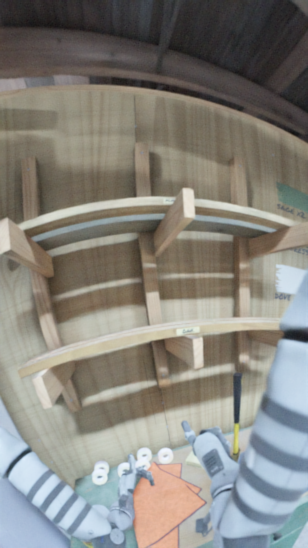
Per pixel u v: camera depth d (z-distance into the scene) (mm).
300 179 328
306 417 149
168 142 183
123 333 419
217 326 406
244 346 671
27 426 543
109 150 157
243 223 340
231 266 518
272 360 792
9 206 153
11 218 180
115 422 683
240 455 765
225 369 738
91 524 361
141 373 626
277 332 524
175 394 719
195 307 566
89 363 538
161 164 237
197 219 308
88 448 691
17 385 463
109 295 451
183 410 770
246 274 518
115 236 353
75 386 552
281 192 366
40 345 440
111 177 225
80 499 374
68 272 363
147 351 593
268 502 194
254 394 859
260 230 364
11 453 285
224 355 703
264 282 583
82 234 265
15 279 299
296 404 152
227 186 332
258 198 376
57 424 592
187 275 496
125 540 409
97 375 569
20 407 501
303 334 133
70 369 463
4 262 251
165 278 480
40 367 306
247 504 207
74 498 357
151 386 666
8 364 417
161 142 179
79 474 731
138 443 770
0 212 150
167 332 376
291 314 135
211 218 314
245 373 781
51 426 585
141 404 688
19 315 363
